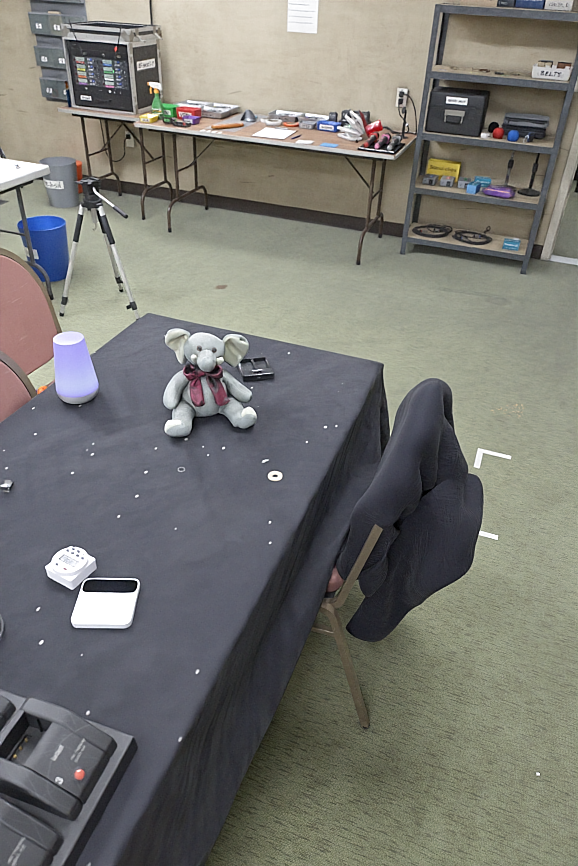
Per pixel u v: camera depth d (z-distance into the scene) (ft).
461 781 5.379
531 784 5.382
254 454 4.880
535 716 5.878
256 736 4.117
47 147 18.435
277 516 4.330
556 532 7.837
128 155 17.684
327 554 5.057
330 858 4.876
